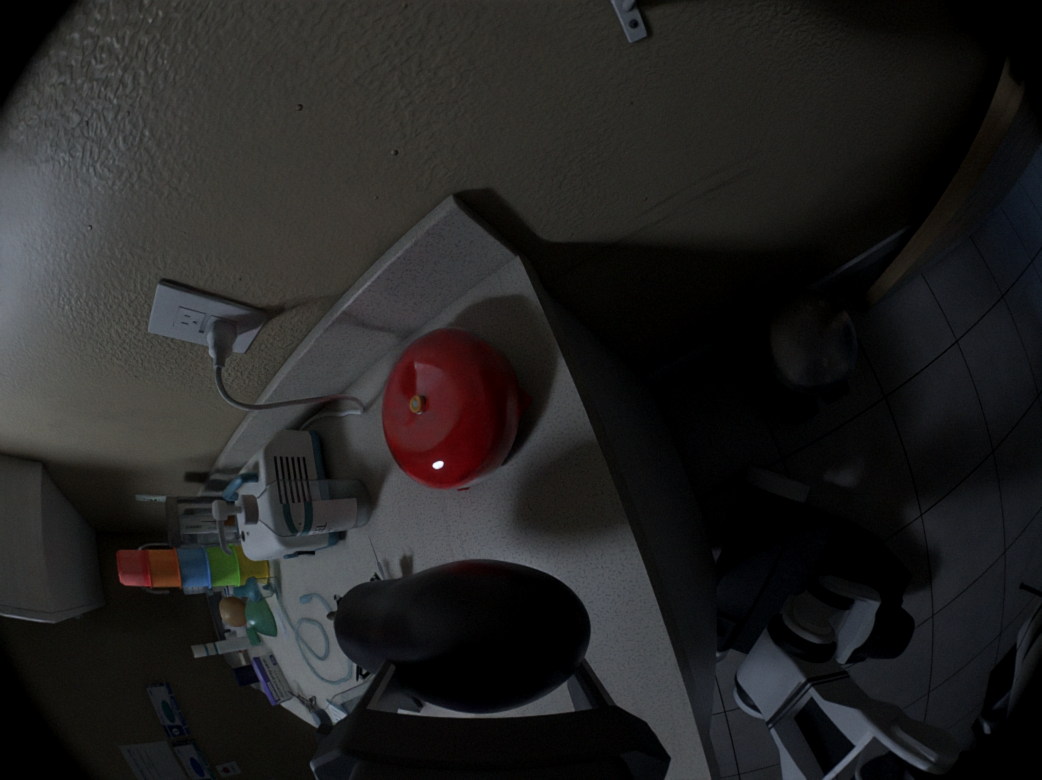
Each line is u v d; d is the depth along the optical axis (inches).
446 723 3.08
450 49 5.88
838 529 24.72
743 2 4.76
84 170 2.75
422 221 10.66
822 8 3.94
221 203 6.82
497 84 7.20
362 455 16.42
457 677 4.38
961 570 15.47
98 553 23.49
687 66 7.34
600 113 8.83
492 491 12.34
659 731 7.58
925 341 24.70
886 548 20.88
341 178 8.23
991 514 13.92
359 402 15.18
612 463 11.07
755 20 5.32
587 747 2.63
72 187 2.72
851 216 18.45
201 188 6.03
